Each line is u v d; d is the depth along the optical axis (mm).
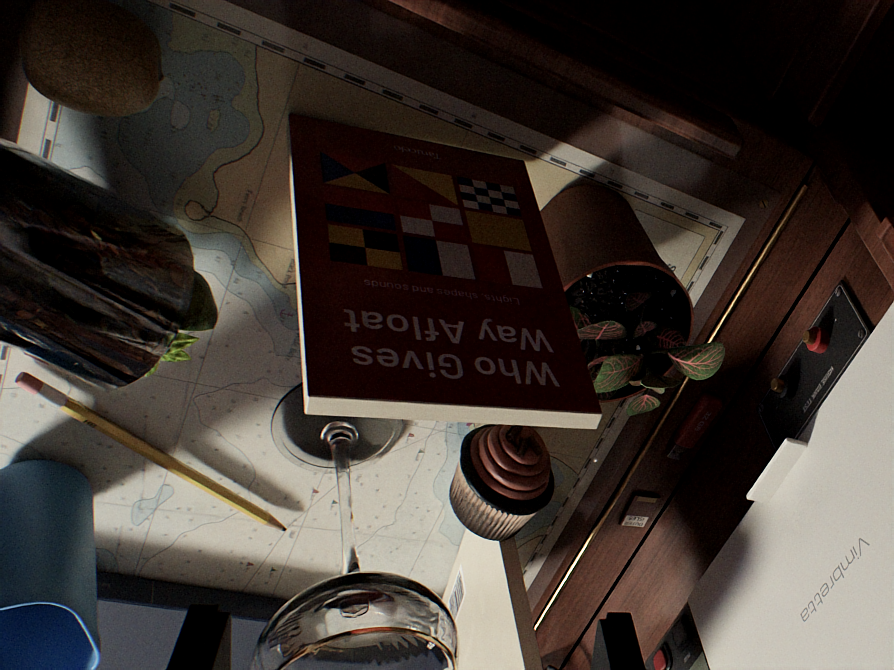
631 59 542
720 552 649
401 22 478
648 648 777
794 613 583
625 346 564
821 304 679
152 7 434
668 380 513
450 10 456
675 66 572
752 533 626
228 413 581
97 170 468
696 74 585
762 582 611
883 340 561
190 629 185
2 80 431
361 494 660
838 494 570
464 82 509
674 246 627
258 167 496
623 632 215
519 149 544
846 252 667
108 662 640
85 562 526
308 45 468
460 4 458
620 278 528
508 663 617
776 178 624
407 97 502
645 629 785
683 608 720
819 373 665
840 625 552
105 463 571
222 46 455
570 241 535
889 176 624
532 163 552
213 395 569
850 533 557
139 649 643
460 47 497
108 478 578
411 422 637
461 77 507
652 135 571
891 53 622
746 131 593
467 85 510
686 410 729
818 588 571
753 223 640
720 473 739
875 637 530
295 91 479
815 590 572
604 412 697
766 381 713
